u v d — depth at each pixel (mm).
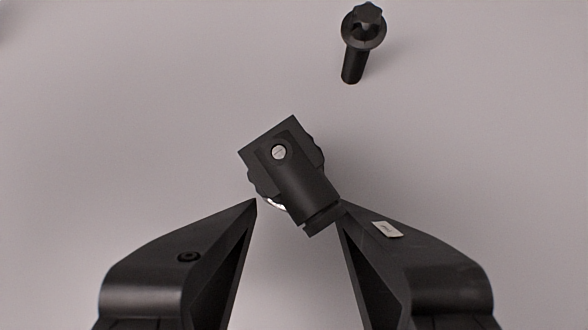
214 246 88
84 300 213
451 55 229
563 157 211
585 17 227
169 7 250
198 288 78
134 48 246
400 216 210
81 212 225
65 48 250
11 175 233
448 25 233
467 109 221
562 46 225
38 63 249
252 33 242
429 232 207
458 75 226
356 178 217
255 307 206
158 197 223
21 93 245
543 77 221
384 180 215
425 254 78
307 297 205
